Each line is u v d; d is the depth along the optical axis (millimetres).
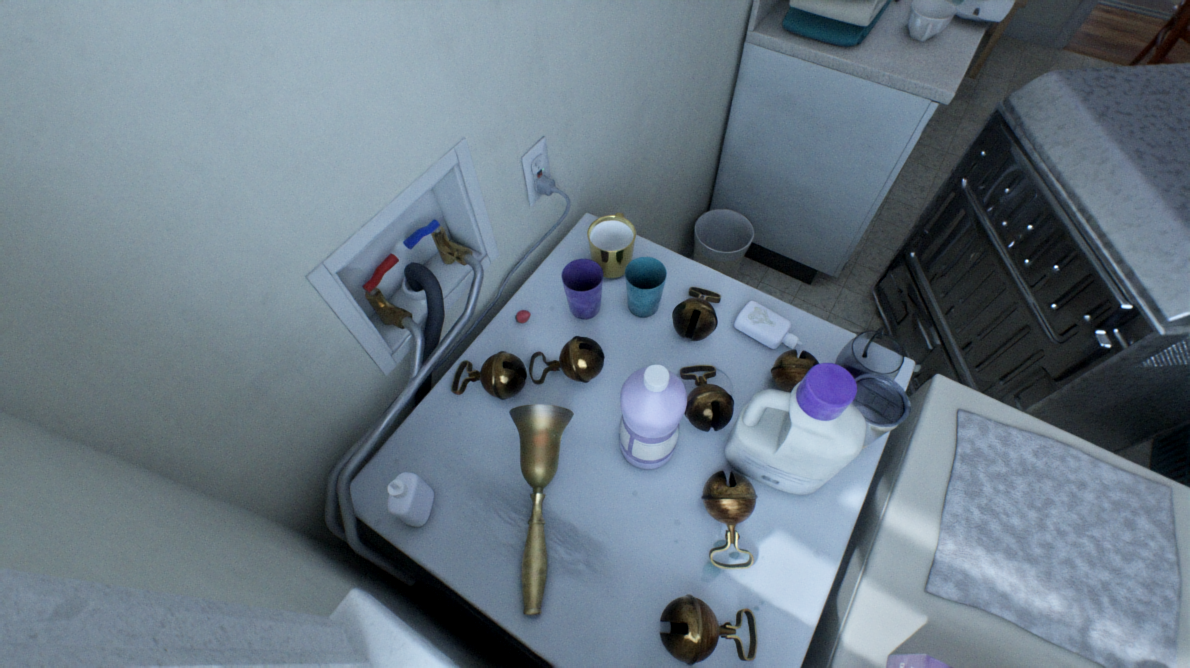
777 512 789
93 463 477
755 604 727
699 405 804
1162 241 1091
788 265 2202
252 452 699
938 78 1444
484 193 873
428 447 850
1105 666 685
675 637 648
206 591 382
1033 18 3015
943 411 872
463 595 740
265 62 496
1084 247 1227
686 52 1312
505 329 962
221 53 462
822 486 808
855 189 1776
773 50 1583
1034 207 1354
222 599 388
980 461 823
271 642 342
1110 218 1165
